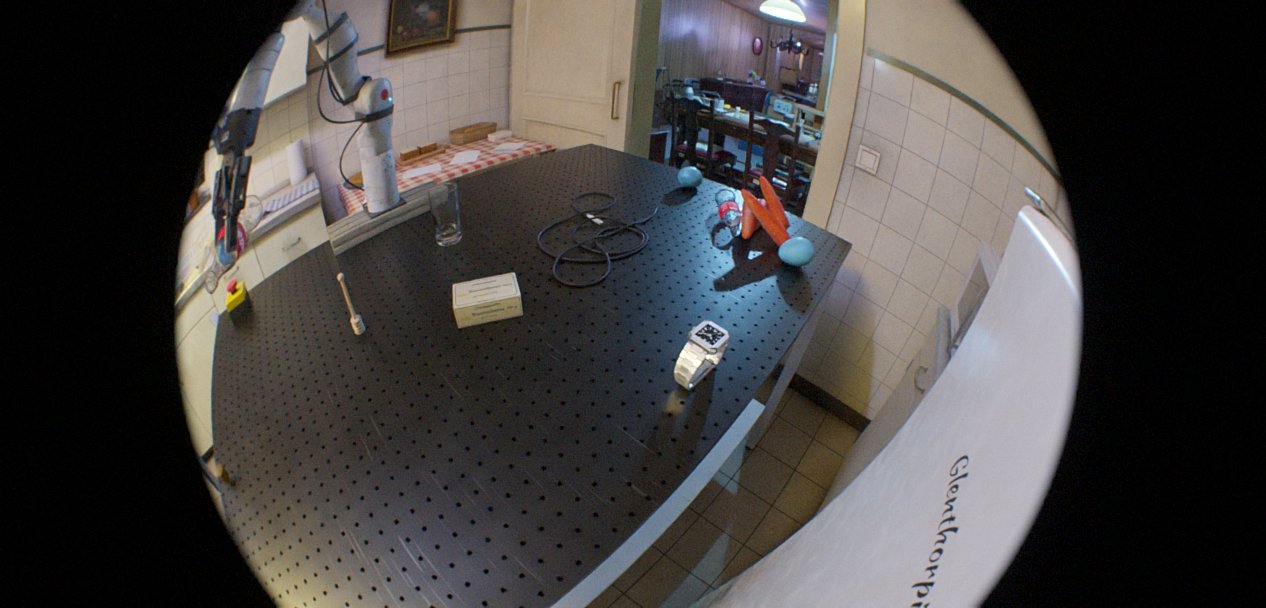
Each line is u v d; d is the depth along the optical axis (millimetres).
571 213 849
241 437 294
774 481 1328
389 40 1297
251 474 260
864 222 1155
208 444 739
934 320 1073
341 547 252
